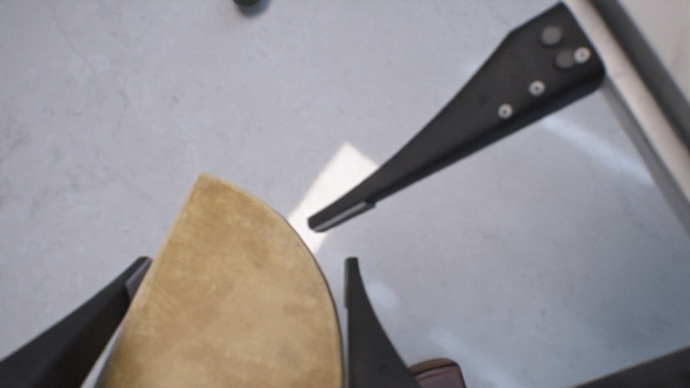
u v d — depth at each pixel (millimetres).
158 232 324
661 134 85
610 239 319
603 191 329
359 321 110
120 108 351
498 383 294
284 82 356
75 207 330
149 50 366
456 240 320
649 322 303
